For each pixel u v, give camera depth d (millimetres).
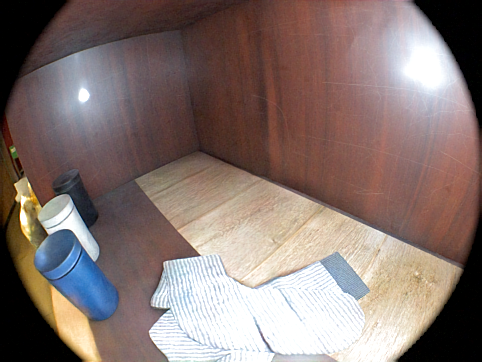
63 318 184
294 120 361
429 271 196
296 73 314
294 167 407
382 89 221
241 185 466
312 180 385
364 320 174
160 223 382
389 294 195
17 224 1090
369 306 191
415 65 169
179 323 198
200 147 666
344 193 339
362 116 262
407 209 251
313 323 185
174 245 331
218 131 554
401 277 209
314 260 275
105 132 458
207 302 220
